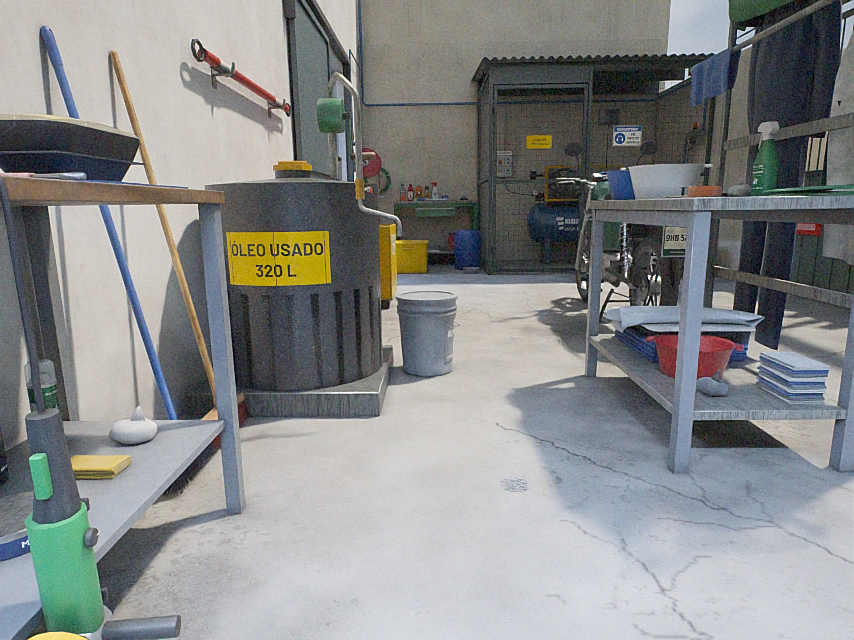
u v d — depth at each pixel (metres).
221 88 2.704
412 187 7.963
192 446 1.296
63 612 0.753
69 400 1.466
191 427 1.409
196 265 2.399
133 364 1.890
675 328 2.136
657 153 7.819
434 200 7.573
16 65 1.372
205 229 1.360
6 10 1.342
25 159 1.014
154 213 2.043
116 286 1.794
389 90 7.827
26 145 0.995
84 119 1.638
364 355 2.348
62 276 1.534
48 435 0.719
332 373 2.247
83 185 0.830
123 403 1.827
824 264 4.541
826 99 1.971
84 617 0.769
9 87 1.349
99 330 1.701
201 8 2.479
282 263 2.107
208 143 2.540
